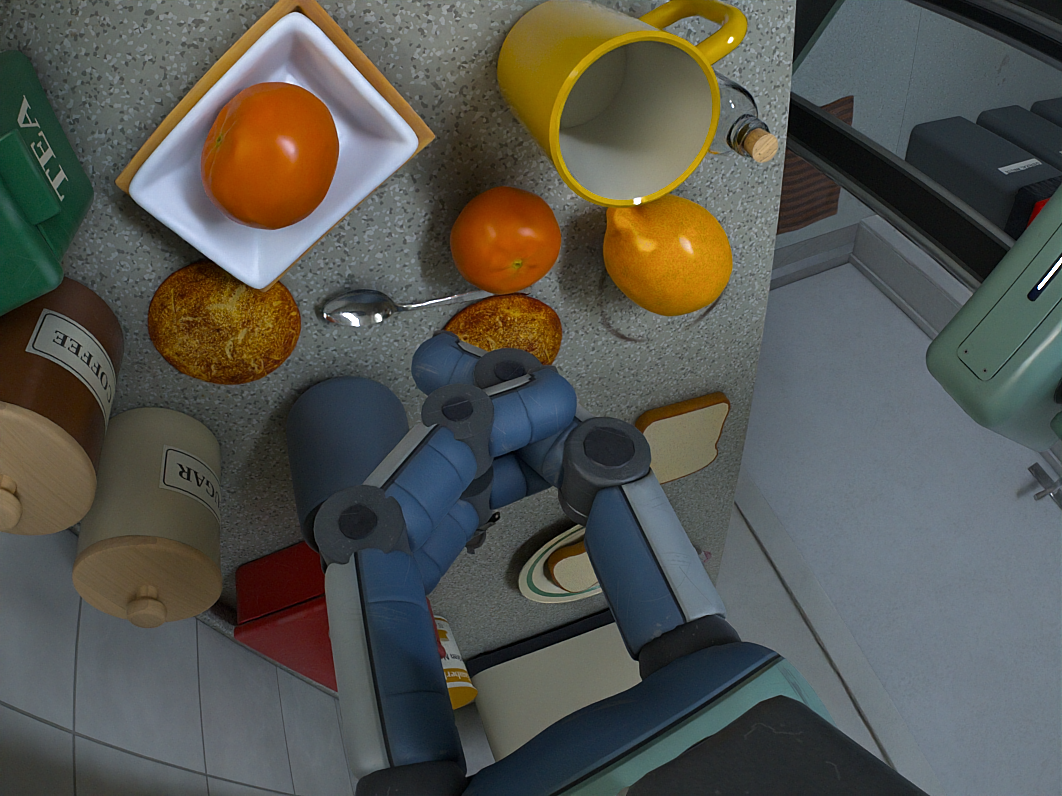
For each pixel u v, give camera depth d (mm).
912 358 1621
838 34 1290
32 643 276
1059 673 993
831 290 1848
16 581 283
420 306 367
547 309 415
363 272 350
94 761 281
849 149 780
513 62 263
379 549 105
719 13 244
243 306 323
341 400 363
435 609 687
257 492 446
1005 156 1413
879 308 1769
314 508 323
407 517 112
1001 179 1342
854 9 1247
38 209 181
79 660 313
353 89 232
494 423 131
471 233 315
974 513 1284
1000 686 1016
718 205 409
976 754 941
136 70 221
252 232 278
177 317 310
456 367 155
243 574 491
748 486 1254
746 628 1071
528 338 423
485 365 154
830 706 947
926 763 832
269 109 202
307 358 378
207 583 324
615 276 366
